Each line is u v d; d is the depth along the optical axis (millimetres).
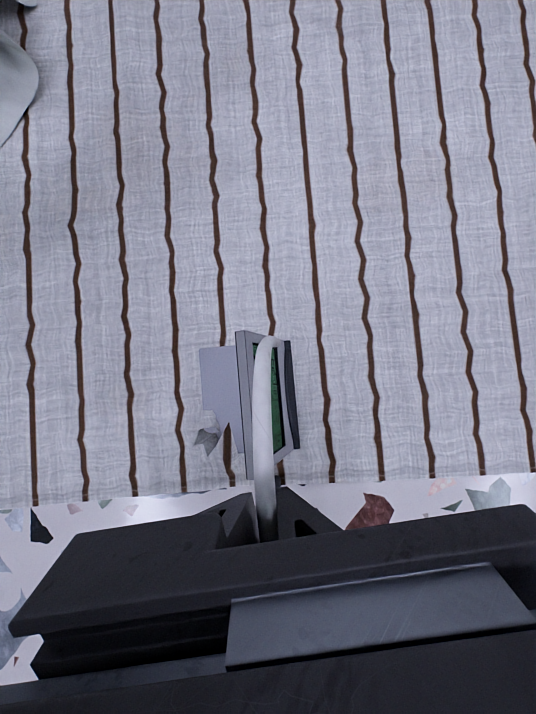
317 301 236
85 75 248
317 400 231
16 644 221
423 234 239
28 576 224
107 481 227
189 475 226
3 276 238
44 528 226
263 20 251
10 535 226
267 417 98
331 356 233
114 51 246
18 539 226
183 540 54
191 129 245
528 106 245
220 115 246
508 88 246
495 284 236
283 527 85
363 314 235
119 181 241
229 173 242
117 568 51
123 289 237
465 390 231
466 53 248
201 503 227
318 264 237
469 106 245
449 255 238
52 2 252
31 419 231
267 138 244
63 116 246
